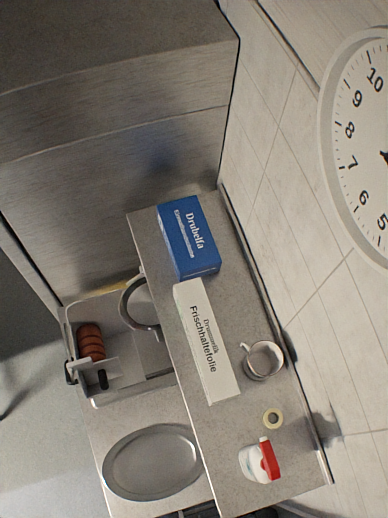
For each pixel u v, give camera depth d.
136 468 1.645
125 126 0.958
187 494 1.622
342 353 0.826
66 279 1.630
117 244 1.494
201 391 1.135
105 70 0.783
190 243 1.167
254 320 1.180
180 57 0.800
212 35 0.789
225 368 1.073
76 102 0.843
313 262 0.838
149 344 1.679
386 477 0.763
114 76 0.805
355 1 0.429
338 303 0.785
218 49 0.801
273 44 0.677
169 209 1.194
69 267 1.546
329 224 0.727
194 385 1.139
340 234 0.701
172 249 1.164
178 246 1.166
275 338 1.167
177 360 1.156
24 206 1.129
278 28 0.635
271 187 0.922
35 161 0.977
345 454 0.937
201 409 1.124
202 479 1.635
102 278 1.719
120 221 1.357
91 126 0.925
